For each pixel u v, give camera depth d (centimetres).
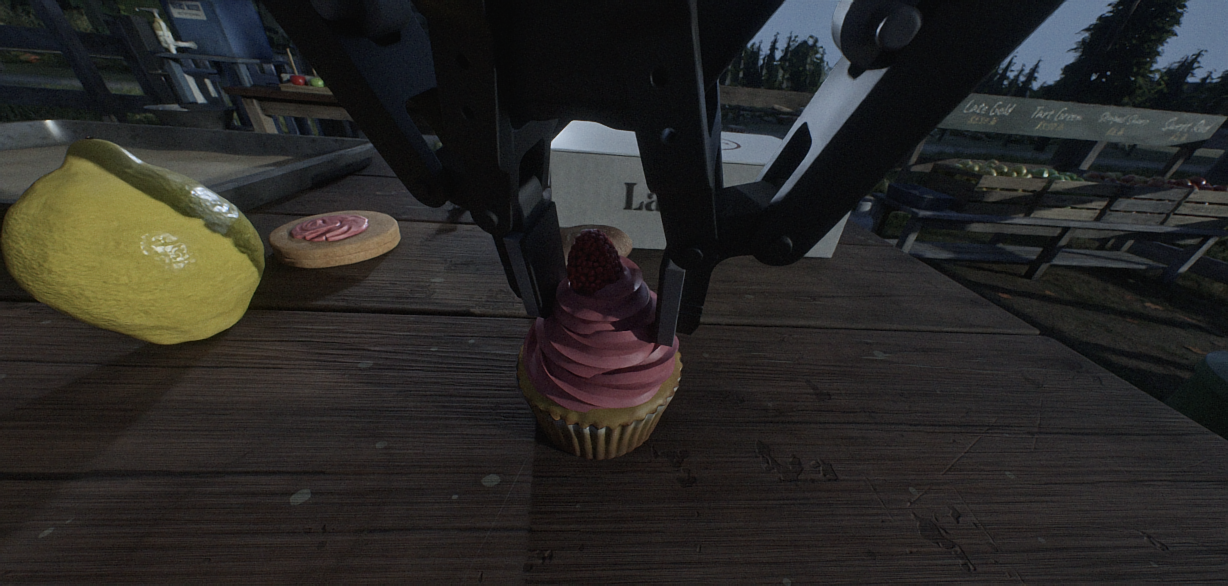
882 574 10.3
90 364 14.7
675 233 7.8
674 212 7.5
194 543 9.7
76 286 12.3
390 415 13.7
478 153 7.2
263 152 44.5
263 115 172.5
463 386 15.2
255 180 28.8
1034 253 262.8
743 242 8.1
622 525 10.9
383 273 22.9
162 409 13.2
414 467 12.0
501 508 11.1
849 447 14.0
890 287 26.6
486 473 12.0
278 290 20.4
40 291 12.3
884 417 15.5
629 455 13.0
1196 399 77.3
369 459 12.1
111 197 12.6
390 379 15.2
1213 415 73.6
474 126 6.8
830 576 10.2
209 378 14.6
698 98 5.3
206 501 10.6
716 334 19.8
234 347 16.2
